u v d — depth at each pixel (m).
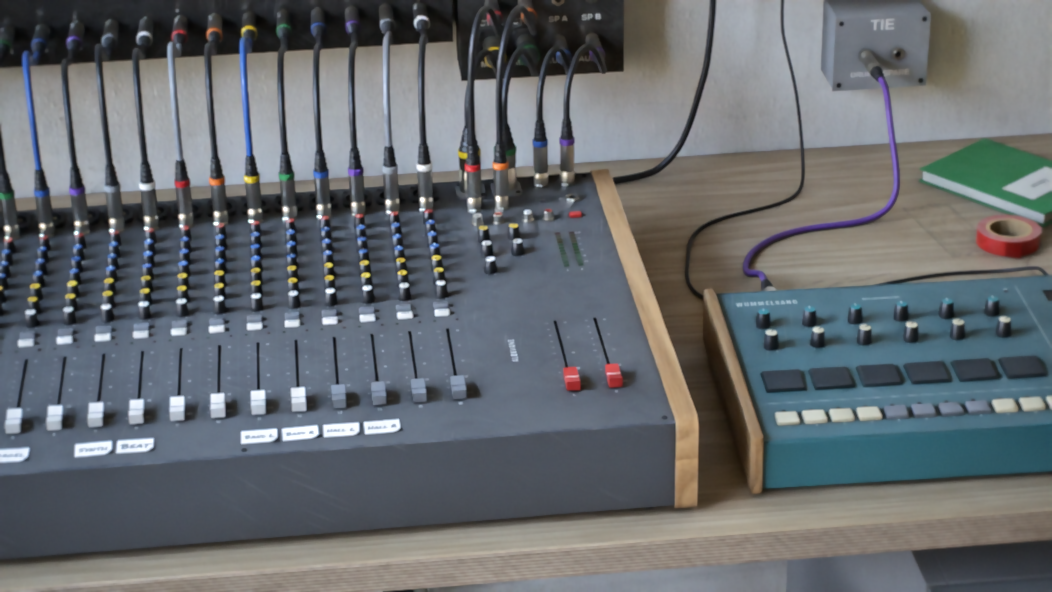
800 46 2.242
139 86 1.911
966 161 2.203
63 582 1.622
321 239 1.922
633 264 1.866
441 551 1.646
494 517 1.665
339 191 2.018
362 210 1.968
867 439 1.686
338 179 2.235
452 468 1.642
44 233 1.943
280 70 1.935
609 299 1.820
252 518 1.642
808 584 2.298
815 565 2.256
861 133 2.292
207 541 1.647
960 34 2.253
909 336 1.805
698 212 2.147
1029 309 1.854
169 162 2.231
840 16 2.176
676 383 1.688
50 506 1.619
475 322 1.790
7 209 1.929
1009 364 1.767
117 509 1.626
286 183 1.947
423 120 1.939
